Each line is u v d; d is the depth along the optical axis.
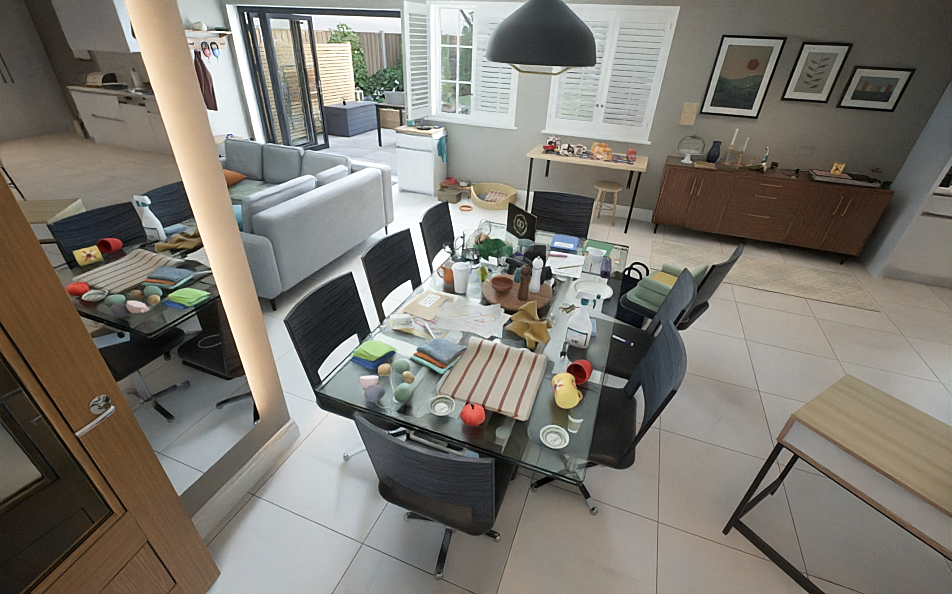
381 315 2.375
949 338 3.380
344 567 1.765
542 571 1.782
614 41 4.569
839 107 4.149
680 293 2.215
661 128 4.801
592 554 1.850
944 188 3.729
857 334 3.376
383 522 1.933
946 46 3.725
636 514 2.016
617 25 4.492
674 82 4.551
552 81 4.966
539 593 1.711
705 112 4.555
